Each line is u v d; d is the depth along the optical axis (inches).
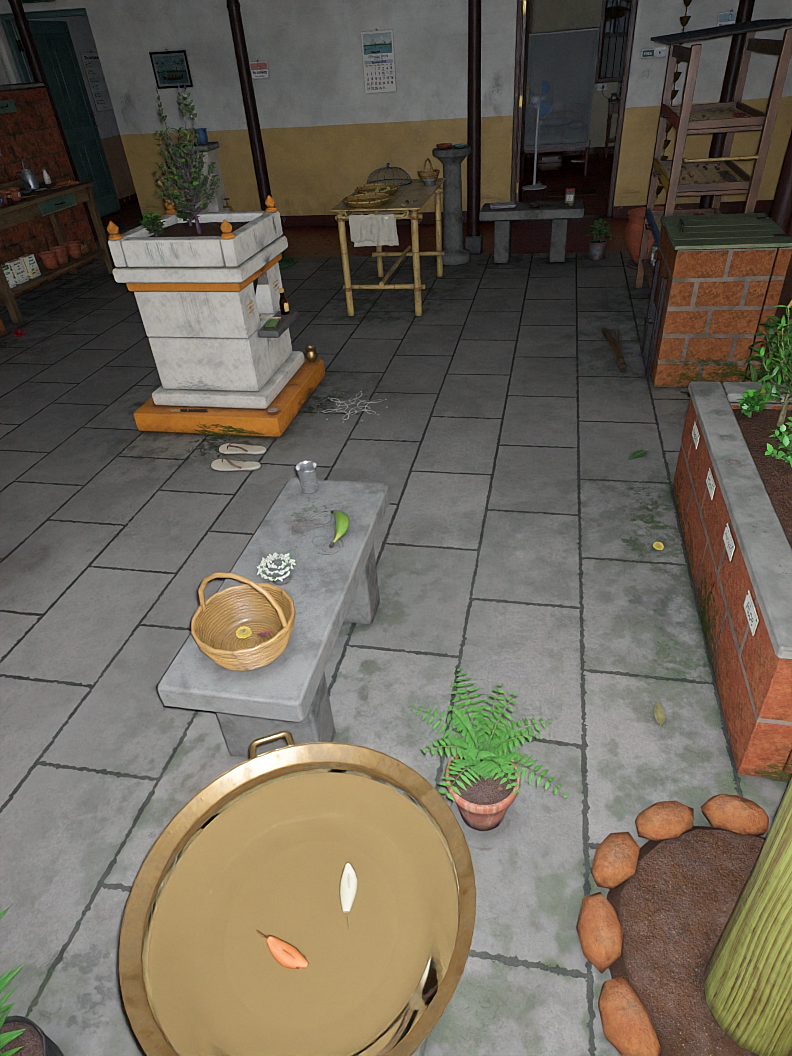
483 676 86.83
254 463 135.16
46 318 224.05
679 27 251.69
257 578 77.64
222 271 128.94
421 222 307.30
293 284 240.42
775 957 46.20
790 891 42.77
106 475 135.95
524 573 103.03
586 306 201.43
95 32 290.09
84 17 352.44
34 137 250.84
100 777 78.22
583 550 106.73
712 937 59.19
